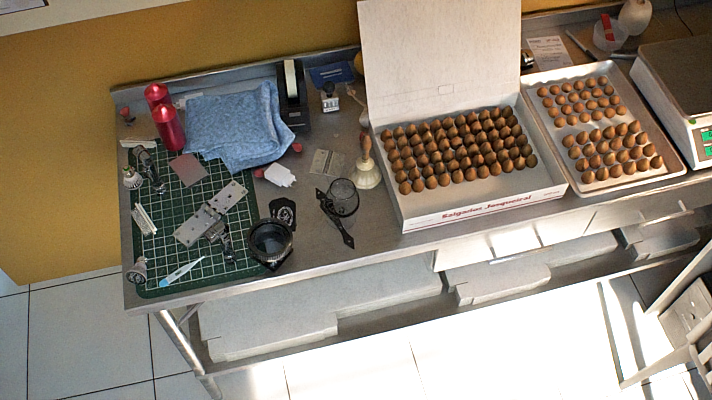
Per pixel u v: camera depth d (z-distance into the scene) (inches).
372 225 58.00
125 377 84.21
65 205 79.54
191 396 82.91
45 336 87.32
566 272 80.68
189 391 83.29
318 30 67.09
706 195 65.47
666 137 64.19
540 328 88.73
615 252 82.35
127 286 54.27
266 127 61.20
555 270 80.84
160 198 59.38
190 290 54.13
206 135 62.55
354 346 87.18
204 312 74.40
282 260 55.21
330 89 62.86
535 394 83.33
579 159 61.00
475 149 61.30
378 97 61.07
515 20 60.37
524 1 71.13
